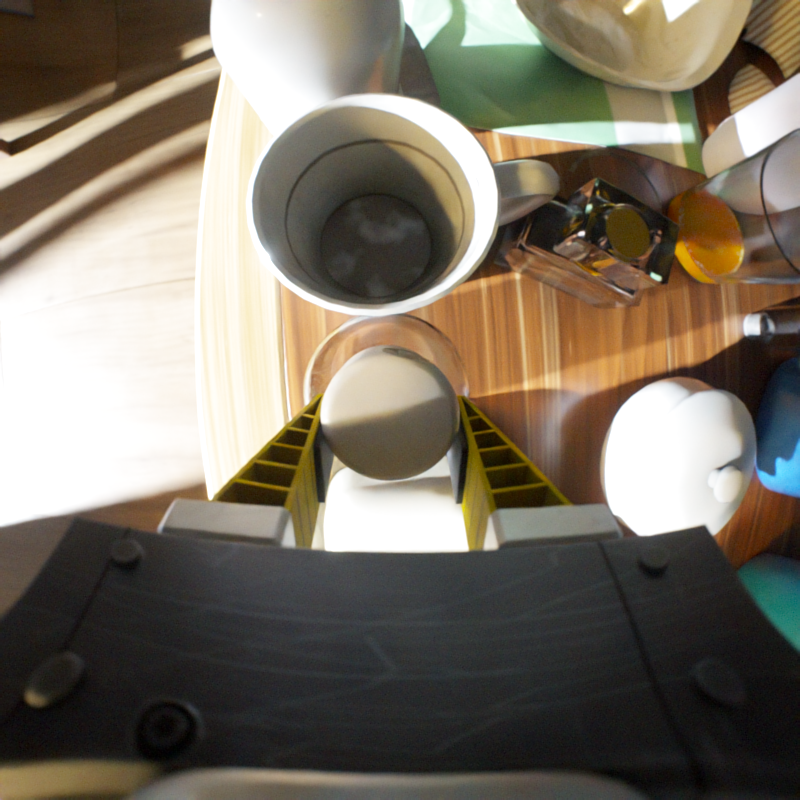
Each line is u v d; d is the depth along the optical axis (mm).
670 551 66
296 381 254
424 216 236
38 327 966
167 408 1002
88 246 950
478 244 152
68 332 972
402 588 64
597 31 223
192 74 904
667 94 235
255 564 67
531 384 258
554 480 265
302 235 205
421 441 127
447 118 145
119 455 1010
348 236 240
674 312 256
